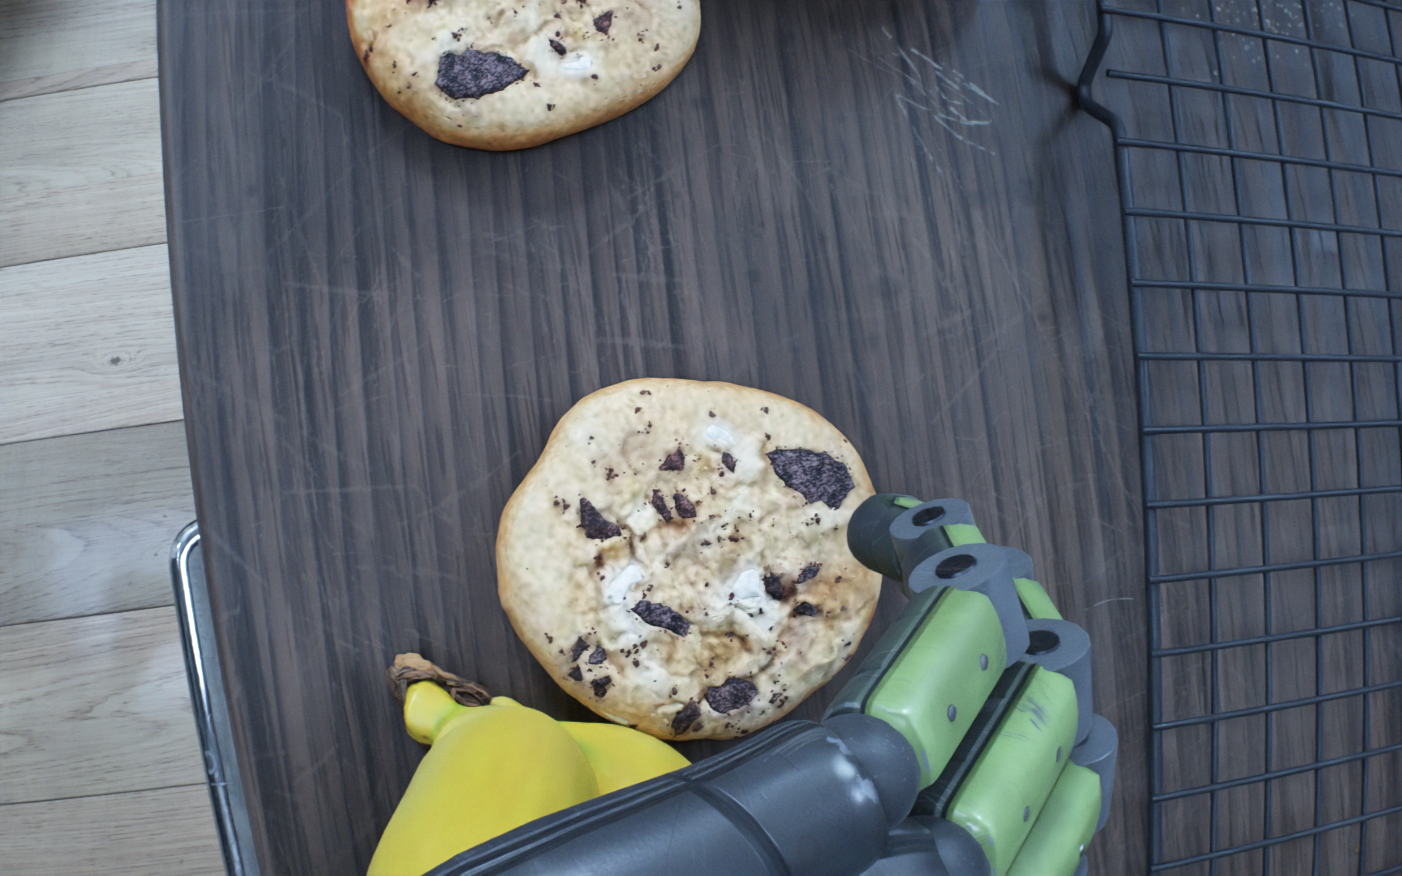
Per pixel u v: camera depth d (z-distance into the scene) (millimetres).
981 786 164
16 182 1102
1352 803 353
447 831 205
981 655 166
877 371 327
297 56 298
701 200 320
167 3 291
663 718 288
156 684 1092
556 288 308
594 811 140
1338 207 349
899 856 148
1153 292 351
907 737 152
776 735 148
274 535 285
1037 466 335
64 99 1121
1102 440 341
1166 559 343
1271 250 364
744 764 144
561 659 285
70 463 1092
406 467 295
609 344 310
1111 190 351
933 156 337
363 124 300
